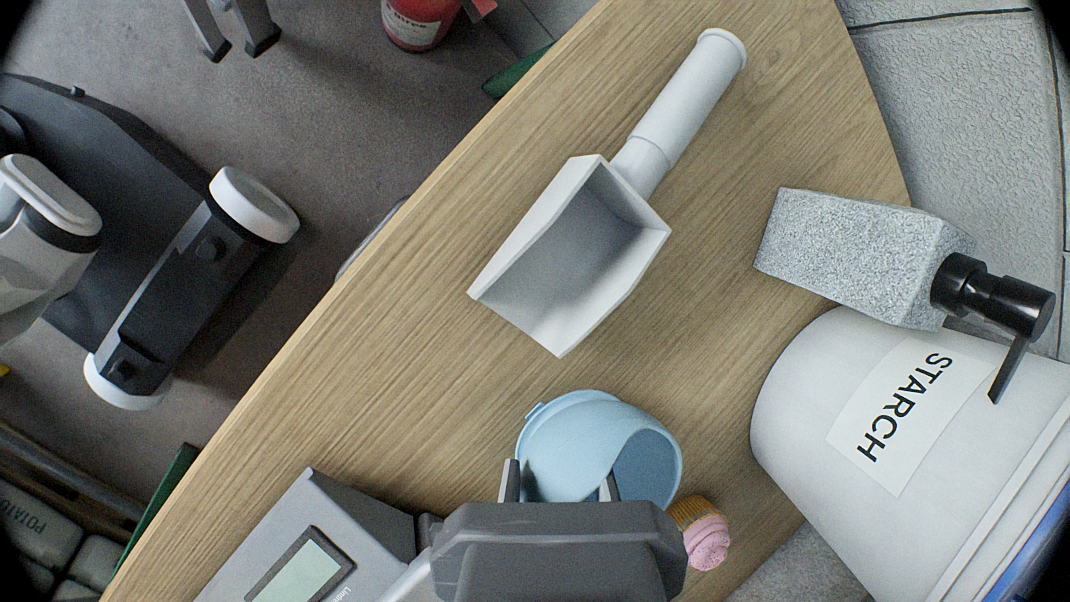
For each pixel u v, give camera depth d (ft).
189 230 2.533
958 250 0.717
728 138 0.961
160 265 2.548
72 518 2.943
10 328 1.638
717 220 1.024
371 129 3.263
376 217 3.492
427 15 2.163
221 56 2.466
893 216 0.766
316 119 3.113
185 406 3.453
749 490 1.455
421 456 0.982
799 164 1.051
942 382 0.841
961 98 0.991
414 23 2.328
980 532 0.620
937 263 0.704
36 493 2.775
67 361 2.995
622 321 1.032
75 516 2.948
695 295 1.077
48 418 3.054
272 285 3.396
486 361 0.954
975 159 1.092
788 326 1.231
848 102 1.041
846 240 0.858
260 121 2.990
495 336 0.941
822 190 1.106
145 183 2.420
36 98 2.020
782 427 1.164
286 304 3.480
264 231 2.721
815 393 1.089
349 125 3.203
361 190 3.387
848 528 0.924
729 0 0.852
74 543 2.774
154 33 2.547
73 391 3.077
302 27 2.871
